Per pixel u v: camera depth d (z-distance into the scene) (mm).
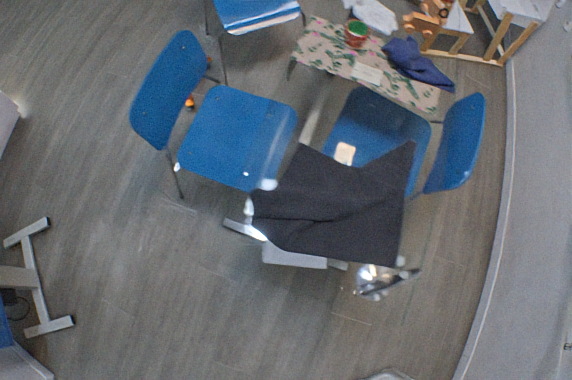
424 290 1635
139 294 1577
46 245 1601
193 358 1517
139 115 961
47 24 1994
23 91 1835
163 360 1504
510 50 1798
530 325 1101
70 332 1496
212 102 1338
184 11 1992
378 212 958
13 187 1668
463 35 1730
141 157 1742
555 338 891
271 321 1580
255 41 1936
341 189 947
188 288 1599
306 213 926
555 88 1330
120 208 1674
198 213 1686
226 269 1629
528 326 1113
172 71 1050
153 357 1504
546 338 949
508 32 2007
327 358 1544
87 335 1502
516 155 1710
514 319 1245
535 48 1582
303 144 996
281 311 1593
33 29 1988
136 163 1733
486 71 1987
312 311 1598
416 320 1597
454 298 1627
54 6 2049
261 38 1943
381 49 1084
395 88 1058
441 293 1632
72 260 1593
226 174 1270
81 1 2046
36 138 1750
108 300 1558
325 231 940
